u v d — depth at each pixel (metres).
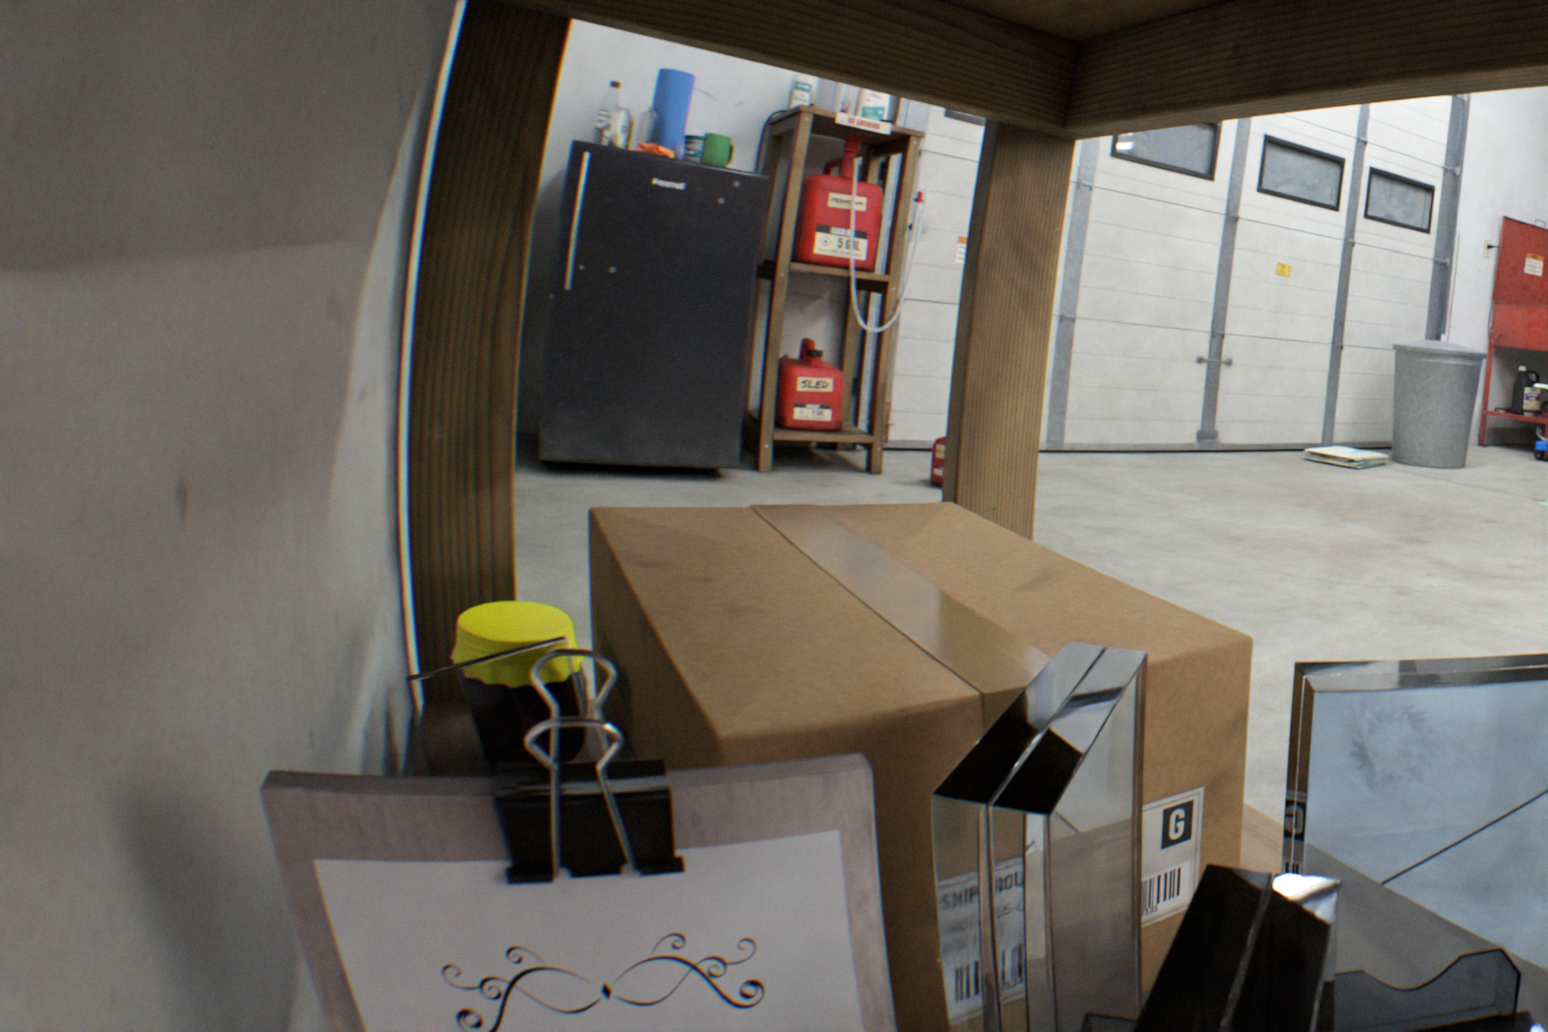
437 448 0.436
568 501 1.541
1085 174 3.568
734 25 0.596
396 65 0.311
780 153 2.633
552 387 1.672
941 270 3.094
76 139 0.051
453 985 0.093
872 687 0.325
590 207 1.747
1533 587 2.388
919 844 0.313
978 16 0.772
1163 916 0.423
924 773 0.319
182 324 0.101
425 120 0.420
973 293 0.823
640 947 0.131
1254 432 4.348
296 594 0.185
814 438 2.381
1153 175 3.840
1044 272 0.883
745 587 0.392
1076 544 2.199
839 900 0.171
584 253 1.739
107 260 0.065
